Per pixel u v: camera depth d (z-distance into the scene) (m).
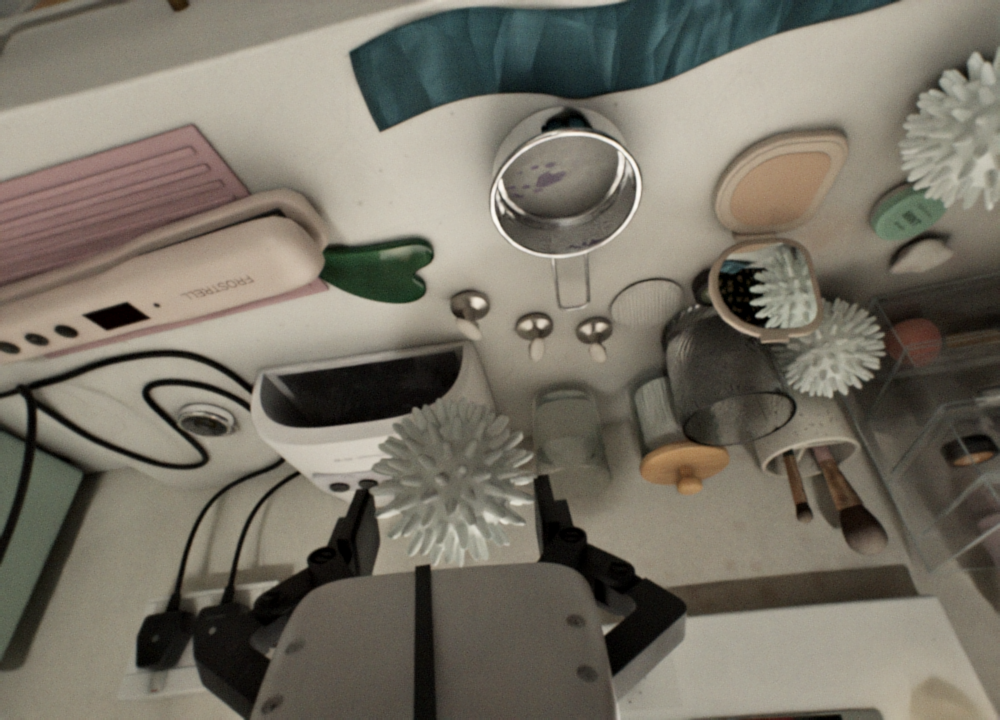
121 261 0.347
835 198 0.371
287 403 0.516
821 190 0.355
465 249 0.387
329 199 0.347
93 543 0.688
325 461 0.451
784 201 0.359
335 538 0.232
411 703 0.139
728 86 0.303
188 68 0.280
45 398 0.505
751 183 0.346
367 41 0.274
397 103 0.298
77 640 0.621
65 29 0.355
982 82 0.275
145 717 0.558
